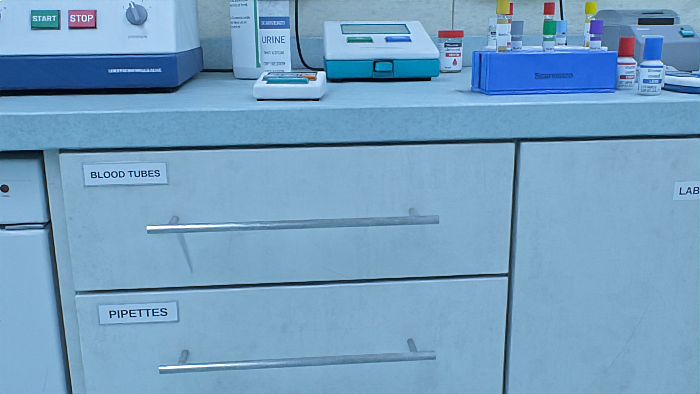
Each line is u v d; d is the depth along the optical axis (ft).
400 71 3.285
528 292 2.617
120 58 2.766
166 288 2.518
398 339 2.617
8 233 2.454
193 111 2.324
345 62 3.261
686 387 2.788
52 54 2.738
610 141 2.499
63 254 2.478
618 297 2.658
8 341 2.550
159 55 2.783
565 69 2.675
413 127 2.409
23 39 2.728
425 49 3.292
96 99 2.637
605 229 2.582
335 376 2.631
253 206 2.435
